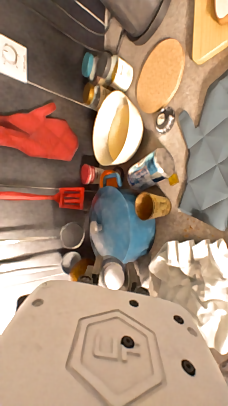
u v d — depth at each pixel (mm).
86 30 636
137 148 493
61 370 59
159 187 474
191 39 397
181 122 403
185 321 98
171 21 440
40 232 600
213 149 350
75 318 81
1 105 503
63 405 51
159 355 74
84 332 75
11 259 553
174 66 421
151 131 495
